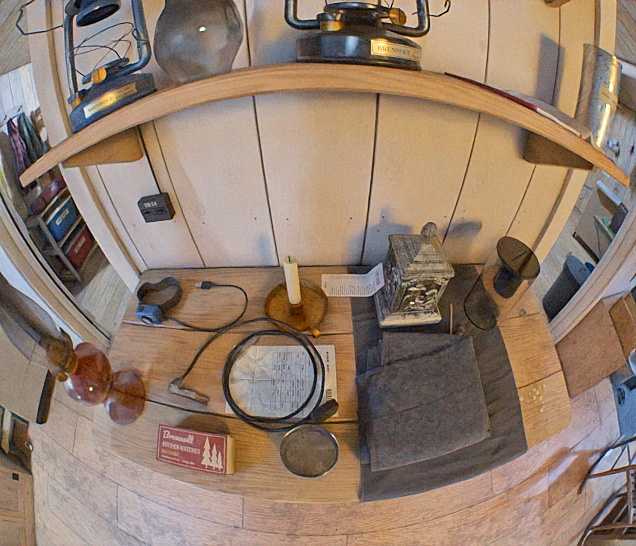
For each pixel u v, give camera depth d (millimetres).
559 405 274
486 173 373
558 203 374
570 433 678
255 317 474
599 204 1348
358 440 319
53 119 228
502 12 135
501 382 345
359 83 141
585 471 412
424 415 308
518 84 228
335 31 138
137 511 609
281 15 207
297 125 340
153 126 319
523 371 349
